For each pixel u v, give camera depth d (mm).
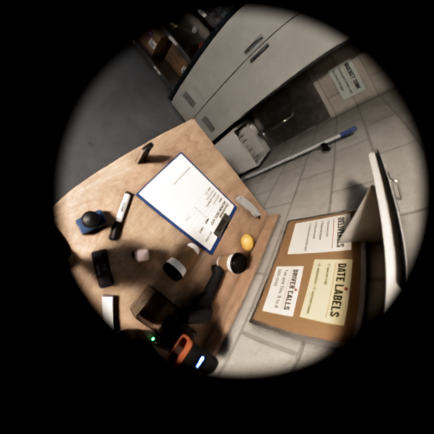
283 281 490
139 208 457
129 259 405
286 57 1000
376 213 357
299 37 890
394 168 559
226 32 1039
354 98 1335
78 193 360
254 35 987
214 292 495
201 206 593
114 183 427
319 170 924
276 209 887
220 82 1307
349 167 760
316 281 423
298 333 343
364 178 635
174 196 534
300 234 605
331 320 322
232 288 592
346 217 527
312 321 347
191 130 659
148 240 451
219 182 686
